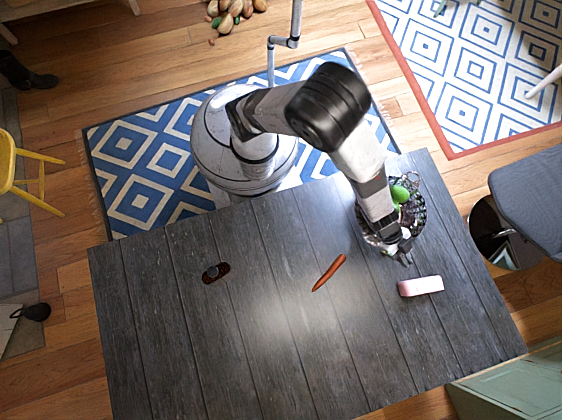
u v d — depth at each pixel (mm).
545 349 1623
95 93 2154
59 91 2155
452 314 1043
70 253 1848
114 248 1093
